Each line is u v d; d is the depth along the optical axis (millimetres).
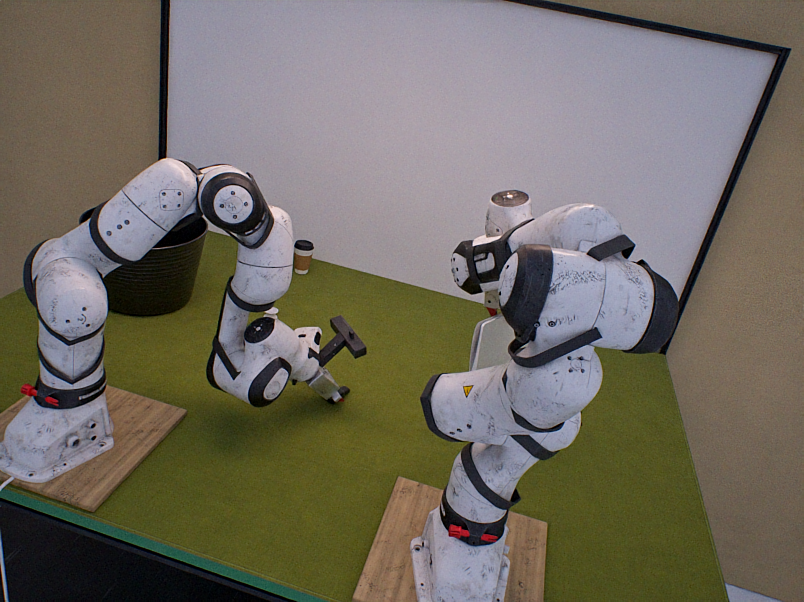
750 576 2460
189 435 1399
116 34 2263
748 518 2369
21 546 1843
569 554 1285
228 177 1152
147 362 1606
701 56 1800
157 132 2368
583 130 1948
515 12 1869
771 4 1760
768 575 2439
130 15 2224
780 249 1991
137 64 2286
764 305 2067
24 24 2336
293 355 1381
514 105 1968
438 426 1030
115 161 2459
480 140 2032
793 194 1924
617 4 1850
